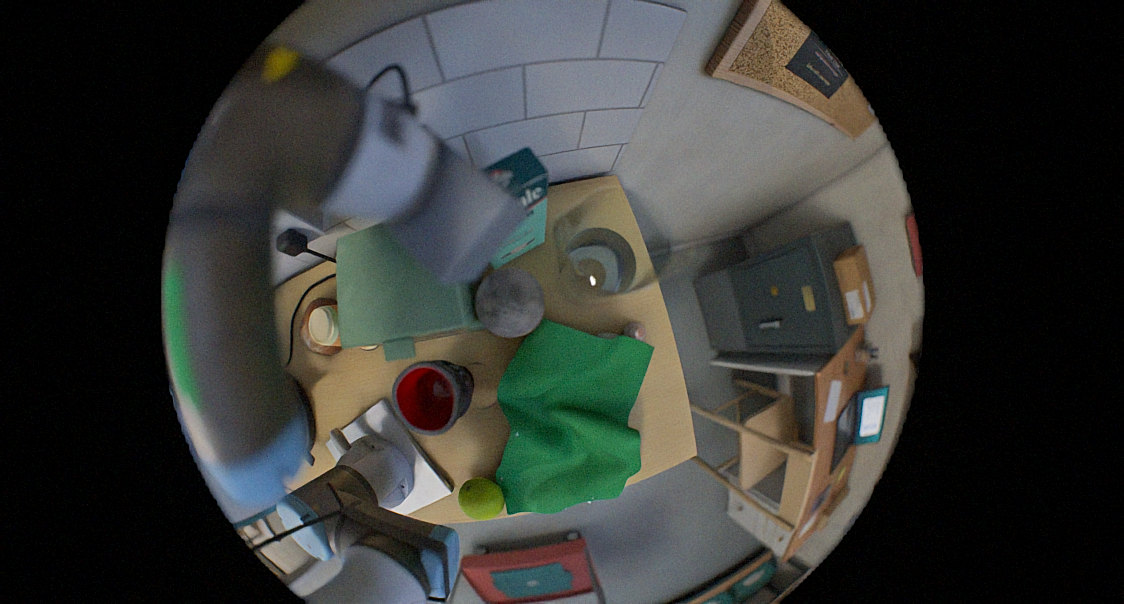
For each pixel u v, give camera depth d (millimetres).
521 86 199
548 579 865
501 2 103
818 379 520
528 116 243
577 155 339
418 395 282
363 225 338
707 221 913
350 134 63
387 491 256
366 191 86
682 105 263
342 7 51
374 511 177
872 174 309
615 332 368
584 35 147
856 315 434
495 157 300
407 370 248
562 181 420
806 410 963
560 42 153
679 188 548
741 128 313
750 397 1226
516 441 287
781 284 706
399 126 84
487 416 347
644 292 377
